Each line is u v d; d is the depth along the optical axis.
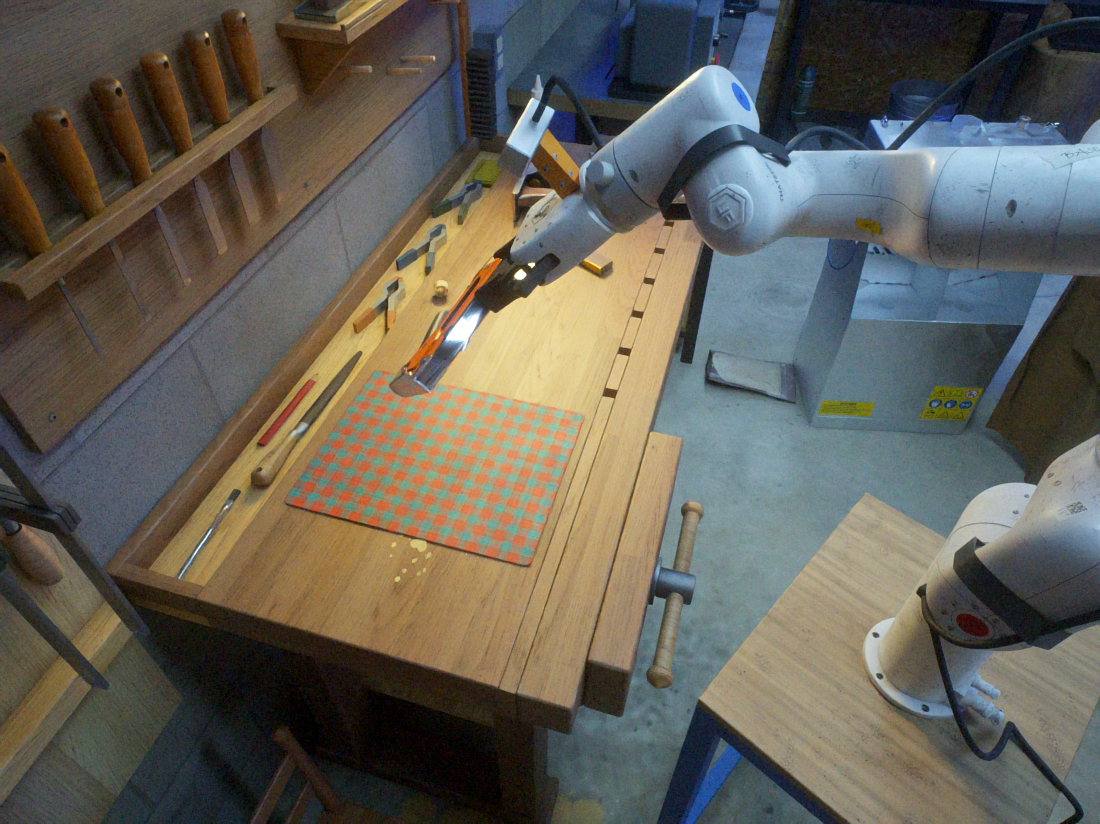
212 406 1.080
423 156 1.590
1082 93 2.967
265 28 0.998
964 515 0.735
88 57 0.753
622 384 1.175
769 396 2.396
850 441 2.257
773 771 0.852
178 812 1.218
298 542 0.960
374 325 1.350
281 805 1.532
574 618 0.884
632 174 0.631
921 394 2.171
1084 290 1.812
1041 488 0.623
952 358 2.071
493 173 1.737
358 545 0.957
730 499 2.097
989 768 0.832
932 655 0.817
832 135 0.629
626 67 1.956
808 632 0.946
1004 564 0.612
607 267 1.390
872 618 0.961
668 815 1.154
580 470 1.048
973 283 2.130
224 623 0.928
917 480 2.149
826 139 3.432
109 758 0.999
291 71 1.069
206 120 0.917
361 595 0.905
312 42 1.050
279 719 1.490
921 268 2.091
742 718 0.869
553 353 1.228
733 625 1.820
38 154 0.722
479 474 1.039
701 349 2.561
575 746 1.615
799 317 2.690
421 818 1.514
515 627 0.875
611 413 1.129
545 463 1.054
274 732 1.068
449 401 1.143
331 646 0.879
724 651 1.772
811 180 0.642
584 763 1.590
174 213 0.907
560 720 0.831
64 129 0.698
